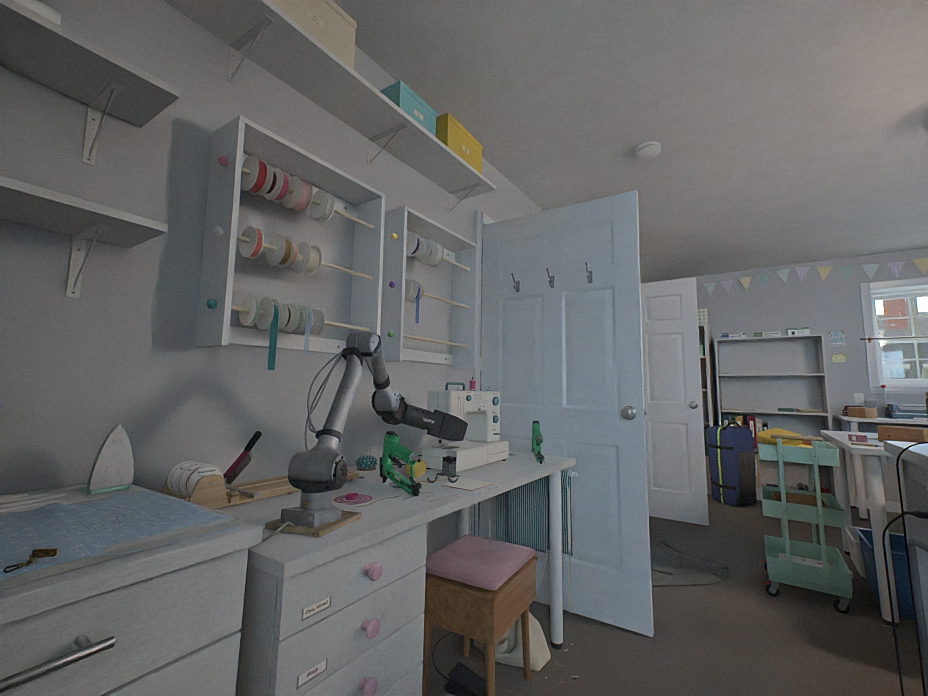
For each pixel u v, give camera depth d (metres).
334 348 1.549
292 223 1.449
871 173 2.698
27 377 0.912
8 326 0.894
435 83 1.941
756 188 2.893
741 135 2.307
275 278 1.386
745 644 1.805
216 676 0.633
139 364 1.072
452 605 1.373
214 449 1.206
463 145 1.976
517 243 2.365
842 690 1.552
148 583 0.569
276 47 1.308
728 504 4.051
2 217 0.884
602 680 1.556
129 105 1.014
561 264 2.205
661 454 3.565
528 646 1.555
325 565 0.795
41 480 0.922
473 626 1.329
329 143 1.599
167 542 0.599
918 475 1.164
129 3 1.103
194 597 0.613
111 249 1.039
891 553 2.099
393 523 0.924
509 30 1.655
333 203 1.416
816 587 2.136
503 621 1.352
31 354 0.919
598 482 1.993
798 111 2.115
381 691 0.894
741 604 2.141
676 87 1.951
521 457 1.858
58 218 0.881
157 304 1.110
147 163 1.111
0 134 0.902
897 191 2.933
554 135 2.317
